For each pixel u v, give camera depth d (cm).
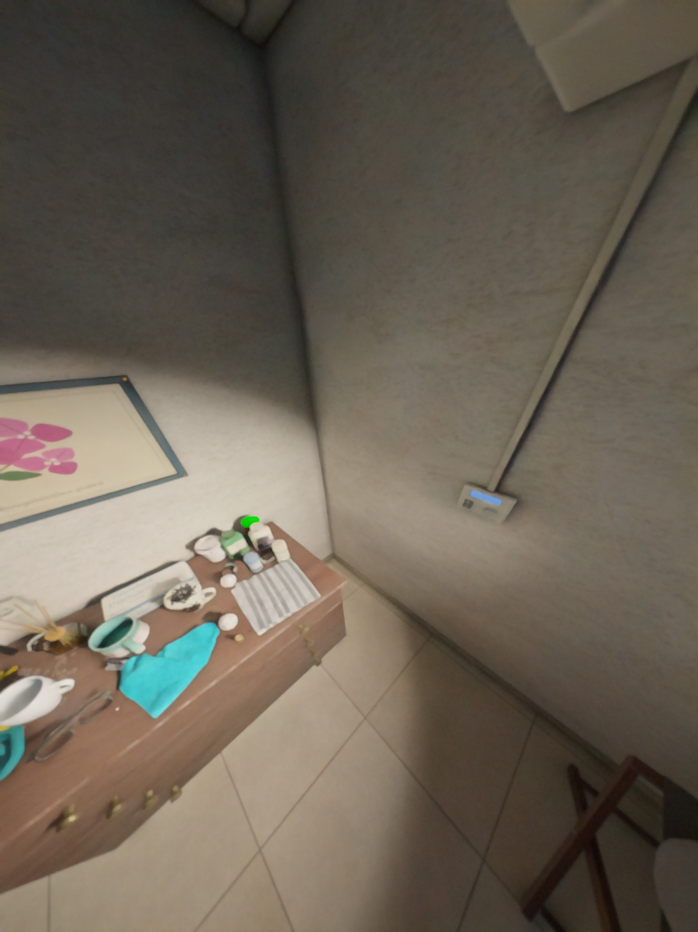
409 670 117.4
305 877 72.7
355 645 127.5
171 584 81.4
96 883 72.6
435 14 34.4
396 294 56.9
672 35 23.0
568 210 35.1
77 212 45.6
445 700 107.4
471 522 76.0
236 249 62.7
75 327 51.9
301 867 74.1
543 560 65.9
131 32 40.9
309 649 99.8
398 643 127.9
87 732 54.0
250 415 86.4
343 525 140.5
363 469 100.1
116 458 67.1
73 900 70.5
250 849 76.9
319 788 87.1
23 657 67.4
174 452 74.9
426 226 46.9
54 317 49.6
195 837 79.0
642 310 35.2
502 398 52.9
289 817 82.0
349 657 122.8
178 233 55.0
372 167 47.9
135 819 72.6
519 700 106.9
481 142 37.3
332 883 71.8
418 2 34.8
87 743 52.6
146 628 72.4
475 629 103.8
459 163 39.9
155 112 45.9
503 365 49.8
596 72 26.1
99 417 60.9
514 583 76.7
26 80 37.5
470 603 97.0
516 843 76.8
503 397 52.7
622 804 82.7
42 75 38.0
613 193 32.1
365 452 93.7
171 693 59.0
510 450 56.0
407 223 48.7
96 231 47.9
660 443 40.6
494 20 31.6
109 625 69.9
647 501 45.4
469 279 46.5
